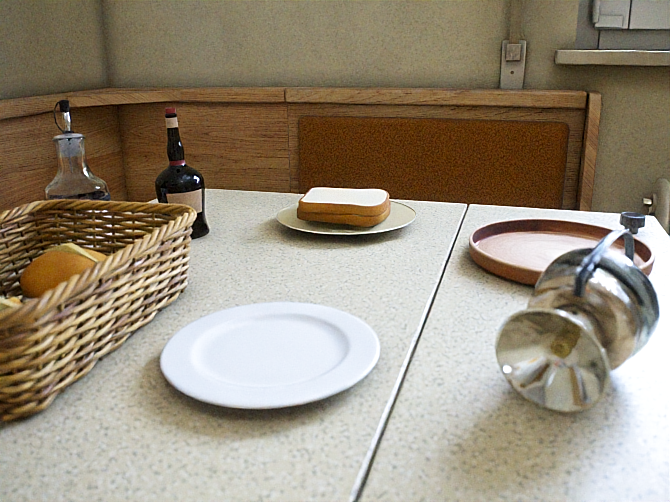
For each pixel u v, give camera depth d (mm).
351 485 324
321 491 319
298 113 1425
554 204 1284
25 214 593
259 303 525
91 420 383
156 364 453
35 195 1315
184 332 472
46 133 1330
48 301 368
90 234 614
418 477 329
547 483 322
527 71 1314
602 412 385
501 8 1288
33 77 1365
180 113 1516
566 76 1293
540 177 1280
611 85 1272
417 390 415
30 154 1290
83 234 614
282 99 1408
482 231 719
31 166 1296
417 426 375
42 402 388
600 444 353
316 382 400
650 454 343
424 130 1329
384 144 1363
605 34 1331
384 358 459
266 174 1500
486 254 622
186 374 410
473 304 554
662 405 391
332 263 666
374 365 449
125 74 1607
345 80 1439
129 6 1541
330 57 1432
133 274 477
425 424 377
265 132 1465
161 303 535
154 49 1559
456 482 325
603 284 386
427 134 1329
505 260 647
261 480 328
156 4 1517
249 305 521
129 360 459
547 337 389
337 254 695
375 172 1384
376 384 423
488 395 407
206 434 369
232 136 1494
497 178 1307
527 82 1321
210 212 884
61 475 331
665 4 1258
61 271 520
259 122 1461
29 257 597
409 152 1350
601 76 1272
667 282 599
